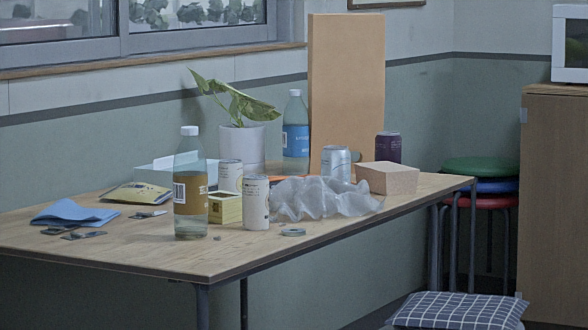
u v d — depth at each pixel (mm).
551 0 4628
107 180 3063
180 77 3296
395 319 2824
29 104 2798
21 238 2463
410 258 4644
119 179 3104
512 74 4742
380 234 4408
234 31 3654
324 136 3202
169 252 2344
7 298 2780
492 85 4787
